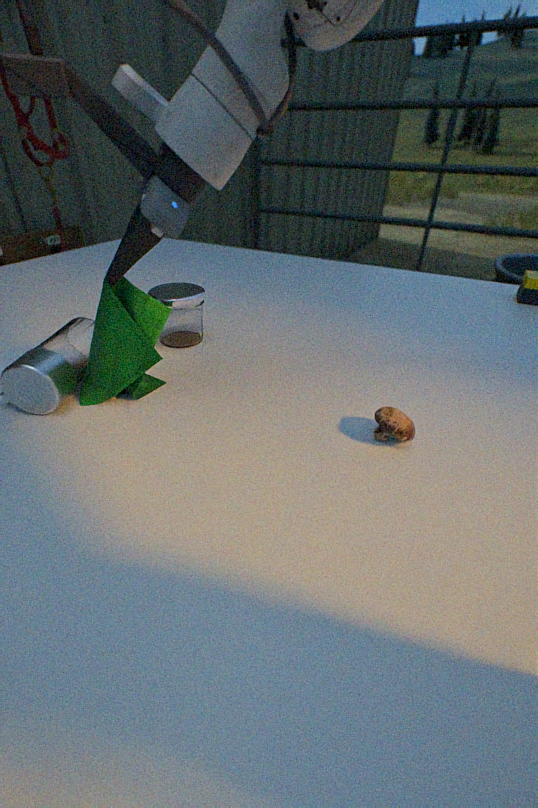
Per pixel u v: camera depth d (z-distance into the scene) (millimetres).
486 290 884
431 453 403
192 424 436
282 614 261
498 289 893
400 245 5324
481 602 270
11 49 1079
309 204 3244
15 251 1181
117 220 1551
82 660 235
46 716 212
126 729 208
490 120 41929
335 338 643
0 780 190
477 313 757
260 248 2489
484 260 4681
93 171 1400
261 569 288
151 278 911
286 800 186
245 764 197
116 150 1456
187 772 194
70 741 203
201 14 1649
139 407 463
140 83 321
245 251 1166
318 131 3020
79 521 321
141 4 1394
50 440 408
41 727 208
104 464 379
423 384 522
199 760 198
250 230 2440
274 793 188
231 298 802
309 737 207
